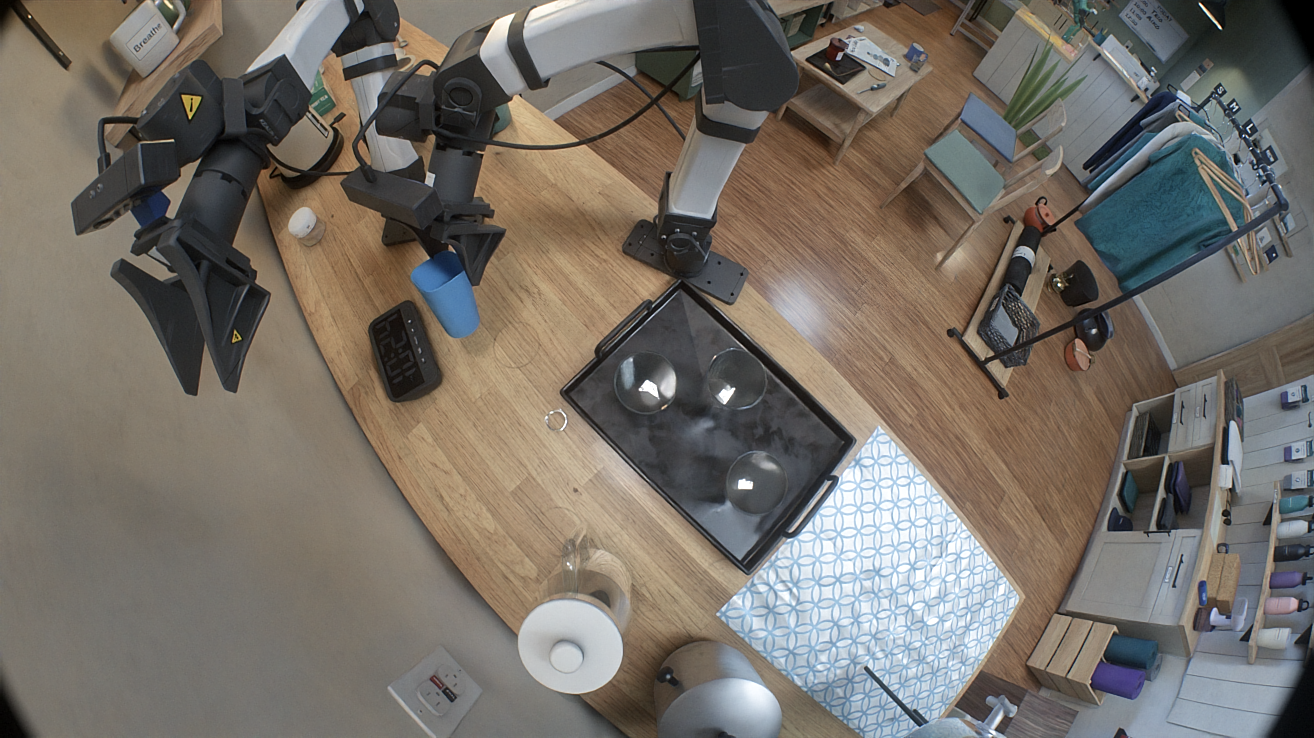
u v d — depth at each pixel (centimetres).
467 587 50.2
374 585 33.5
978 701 91.5
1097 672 74.7
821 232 173.9
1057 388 157.4
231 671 12.4
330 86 78.9
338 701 18.3
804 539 52.5
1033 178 205.7
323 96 70.8
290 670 16.8
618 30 25.0
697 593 50.2
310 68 25.8
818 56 153.1
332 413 51.4
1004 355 139.5
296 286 60.9
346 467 45.4
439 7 100.4
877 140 196.8
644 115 190.9
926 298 167.2
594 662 28.9
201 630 12.4
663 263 62.9
